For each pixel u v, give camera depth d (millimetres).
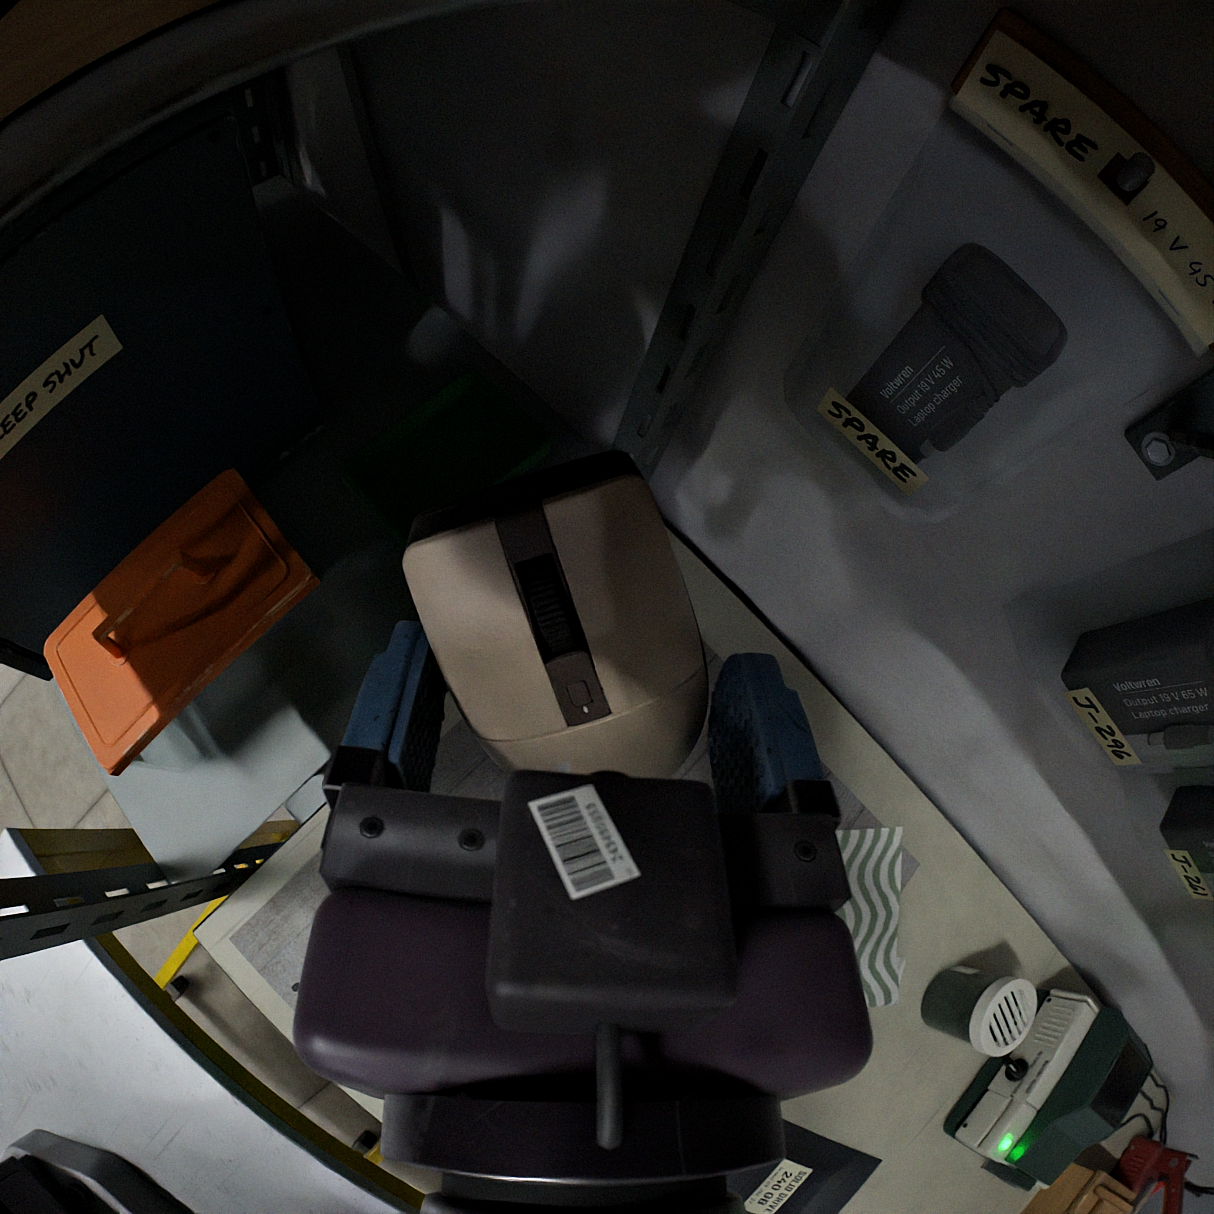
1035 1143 276
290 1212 232
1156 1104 384
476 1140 57
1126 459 180
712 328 269
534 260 364
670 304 298
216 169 176
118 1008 256
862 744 448
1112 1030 309
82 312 173
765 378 305
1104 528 207
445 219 393
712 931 71
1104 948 381
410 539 132
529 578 130
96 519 265
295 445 386
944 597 313
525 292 397
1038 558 246
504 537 127
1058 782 324
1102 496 199
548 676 137
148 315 207
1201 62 60
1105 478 193
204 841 314
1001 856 430
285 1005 308
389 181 401
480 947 83
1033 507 232
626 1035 75
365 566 391
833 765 438
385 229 462
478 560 128
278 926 324
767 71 164
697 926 71
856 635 399
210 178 178
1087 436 189
